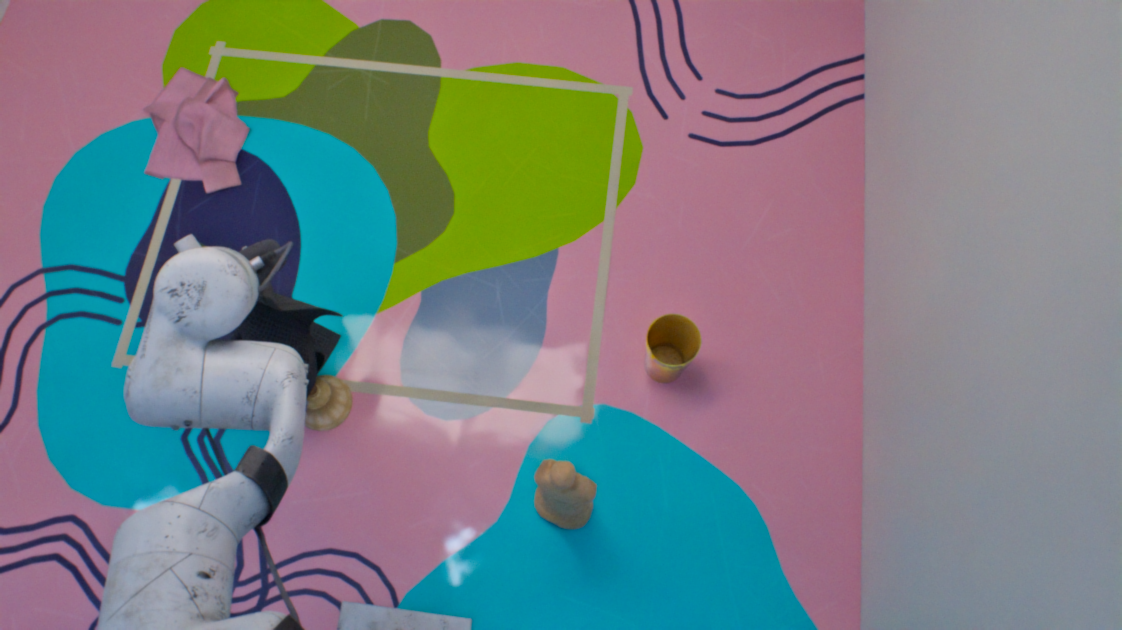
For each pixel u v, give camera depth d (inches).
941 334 39.19
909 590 39.23
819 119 55.44
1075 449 27.40
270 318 41.27
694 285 51.57
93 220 53.13
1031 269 31.64
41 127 55.41
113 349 50.29
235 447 48.32
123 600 22.21
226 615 23.55
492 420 48.82
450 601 45.52
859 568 46.03
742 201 53.45
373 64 56.92
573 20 58.09
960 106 40.03
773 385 49.47
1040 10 33.17
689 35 57.66
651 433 48.55
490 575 45.97
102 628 22.03
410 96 56.08
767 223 52.94
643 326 50.70
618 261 52.10
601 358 50.04
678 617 45.23
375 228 52.88
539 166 54.31
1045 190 31.27
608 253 52.27
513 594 45.64
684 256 52.21
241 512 25.19
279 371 27.97
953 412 36.91
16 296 51.43
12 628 45.05
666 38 57.58
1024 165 33.10
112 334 50.60
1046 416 29.39
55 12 58.50
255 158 54.56
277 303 39.80
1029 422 30.48
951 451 36.63
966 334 36.55
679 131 55.15
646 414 48.92
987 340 34.53
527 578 45.91
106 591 22.88
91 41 57.67
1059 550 27.59
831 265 51.99
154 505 24.00
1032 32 33.64
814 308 51.06
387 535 46.68
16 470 47.88
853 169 54.21
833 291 51.42
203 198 53.62
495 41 57.52
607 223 52.95
